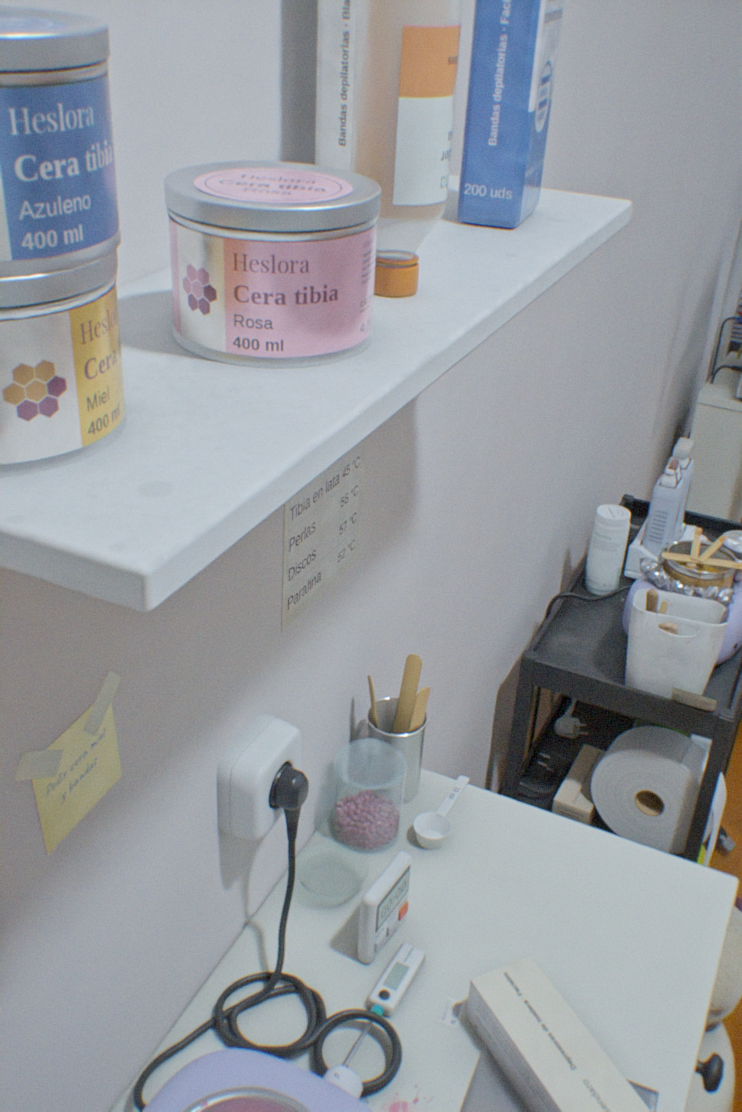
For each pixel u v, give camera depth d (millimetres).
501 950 1004
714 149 2302
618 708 1616
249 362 508
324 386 493
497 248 714
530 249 716
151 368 501
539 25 694
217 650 827
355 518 1010
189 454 425
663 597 1645
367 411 481
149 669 743
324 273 495
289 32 702
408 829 1129
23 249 367
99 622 674
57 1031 756
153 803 797
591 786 1755
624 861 1106
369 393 489
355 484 989
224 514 388
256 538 838
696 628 1524
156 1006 889
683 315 2508
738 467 2690
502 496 1468
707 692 1643
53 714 655
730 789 2562
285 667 951
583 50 1286
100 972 790
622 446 2220
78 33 354
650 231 1917
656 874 1094
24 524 372
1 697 606
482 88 719
